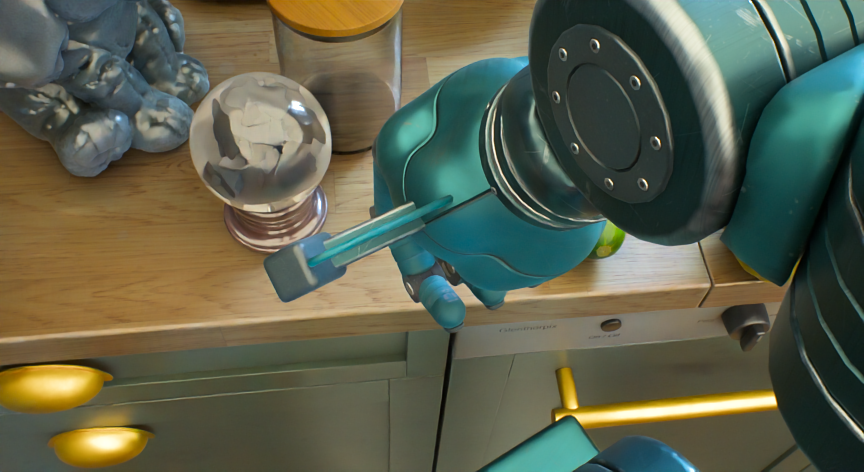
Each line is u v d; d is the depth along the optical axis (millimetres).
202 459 948
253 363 747
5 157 677
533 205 273
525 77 245
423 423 912
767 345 840
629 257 661
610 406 803
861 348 150
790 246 173
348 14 582
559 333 751
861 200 144
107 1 569
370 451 996
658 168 183
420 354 755
